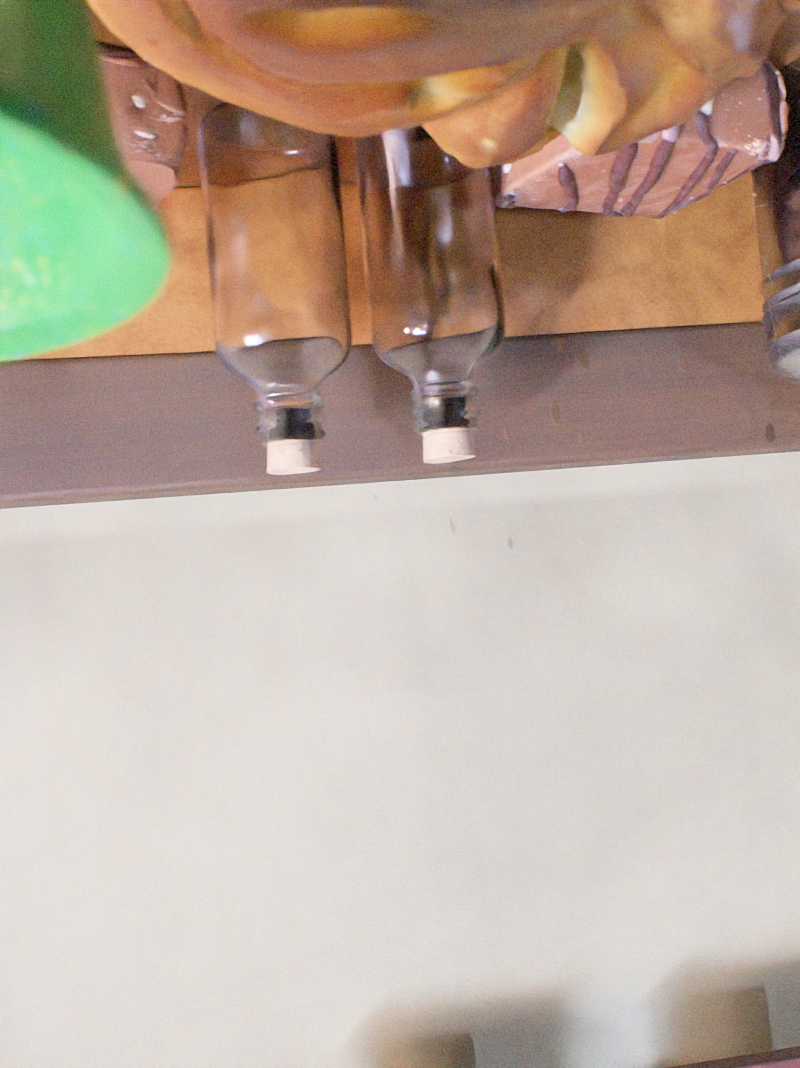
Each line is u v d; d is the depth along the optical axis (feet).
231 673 1.107
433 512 1.151
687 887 1.160
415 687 1.134
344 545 1.134
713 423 1.139
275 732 1.109
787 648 1.198
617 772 1.159
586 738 1.157
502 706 1.146
